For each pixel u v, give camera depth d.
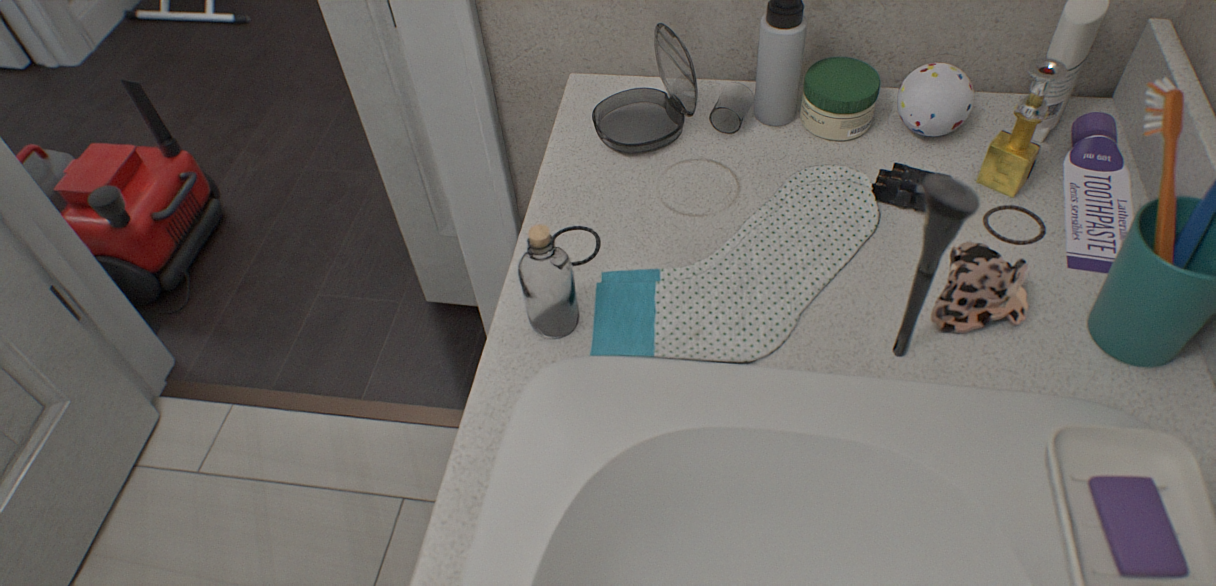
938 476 0.550
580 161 0.783
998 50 0.794
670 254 0.702
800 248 0.693
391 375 1.689
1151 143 0.713
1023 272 0.612
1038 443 0.559
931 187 0.507
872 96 0.752
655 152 0.786
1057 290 0.656
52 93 2.383
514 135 0.965
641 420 0.587
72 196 1.724
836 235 0.698
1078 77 0.802
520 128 0.956
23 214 1.334
